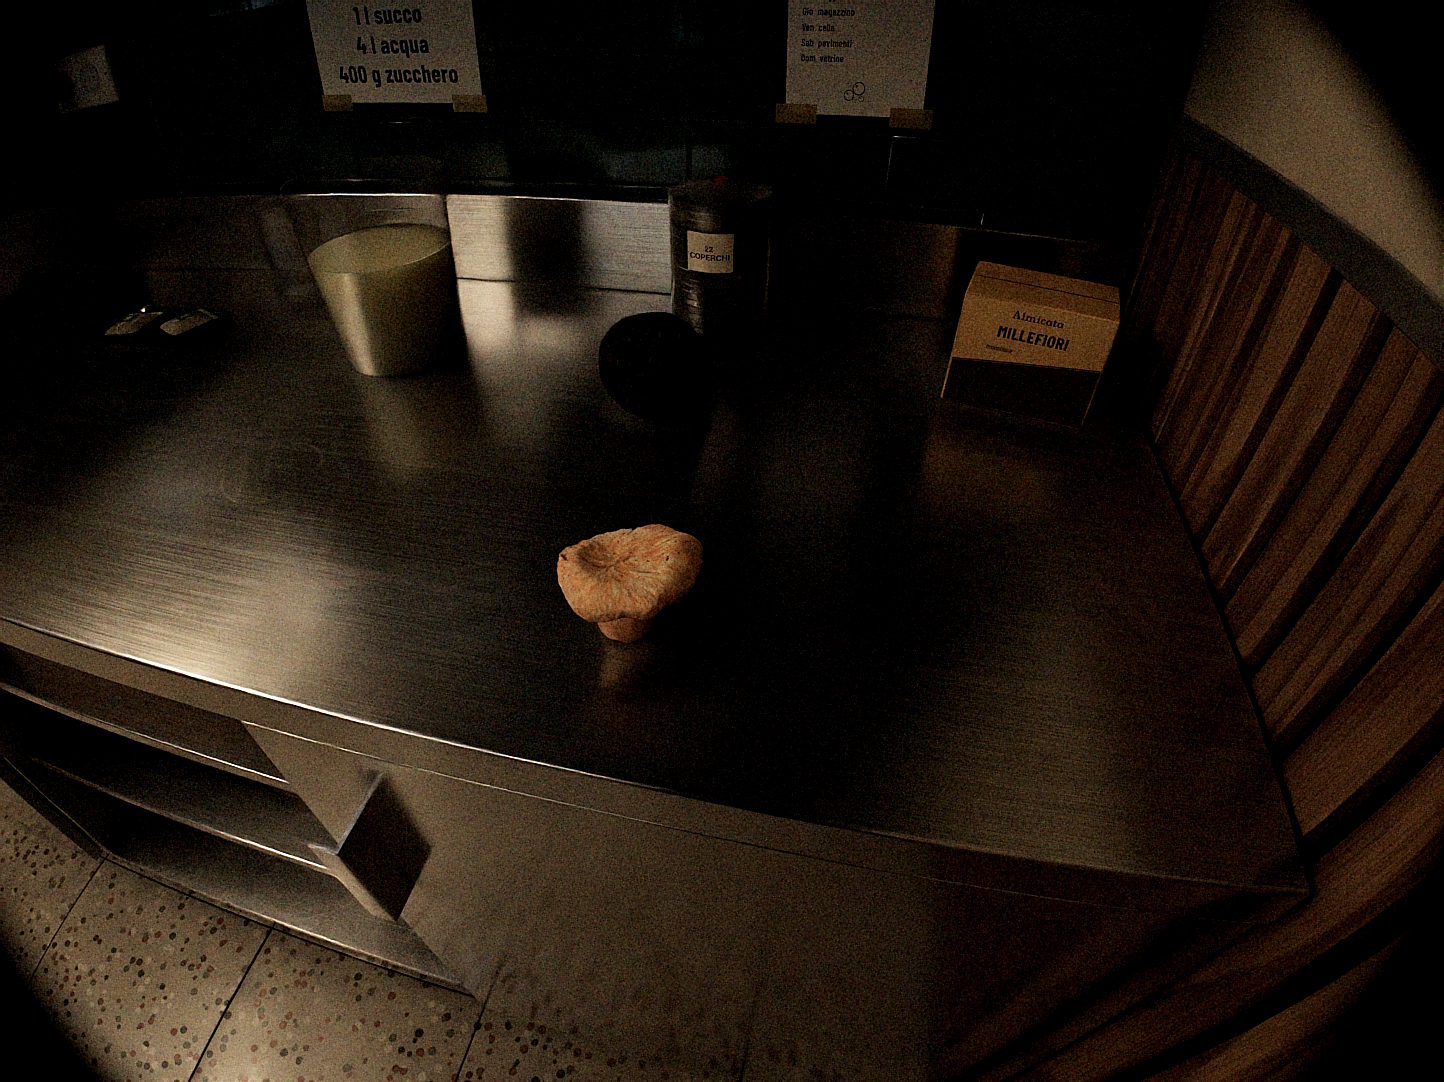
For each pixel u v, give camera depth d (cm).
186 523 49.6
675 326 55.4
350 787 44.8
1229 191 49.0
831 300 75.4
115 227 88.2
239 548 47.5
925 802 33.8
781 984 52.4
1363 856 27.3
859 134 66.5
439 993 103.5
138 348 72.2
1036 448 56.3
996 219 68.7
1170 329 57.3
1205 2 51.7
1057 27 56.4
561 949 58.9
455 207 77.4
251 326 75.0
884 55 61.1
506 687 39.0
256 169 81.8
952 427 58.5
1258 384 42.9
